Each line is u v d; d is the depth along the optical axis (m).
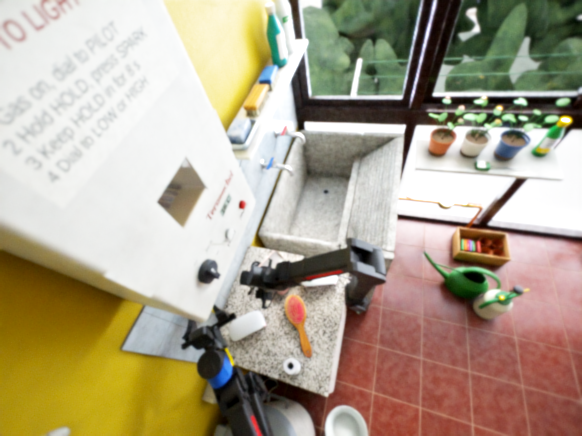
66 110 0.244
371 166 1.468
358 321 1.742
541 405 1.363
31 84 0.217
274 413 1.038
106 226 0.298
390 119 1.412
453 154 1.358
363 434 1.365
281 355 0.906
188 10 0.655
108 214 0.299
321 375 0.852
